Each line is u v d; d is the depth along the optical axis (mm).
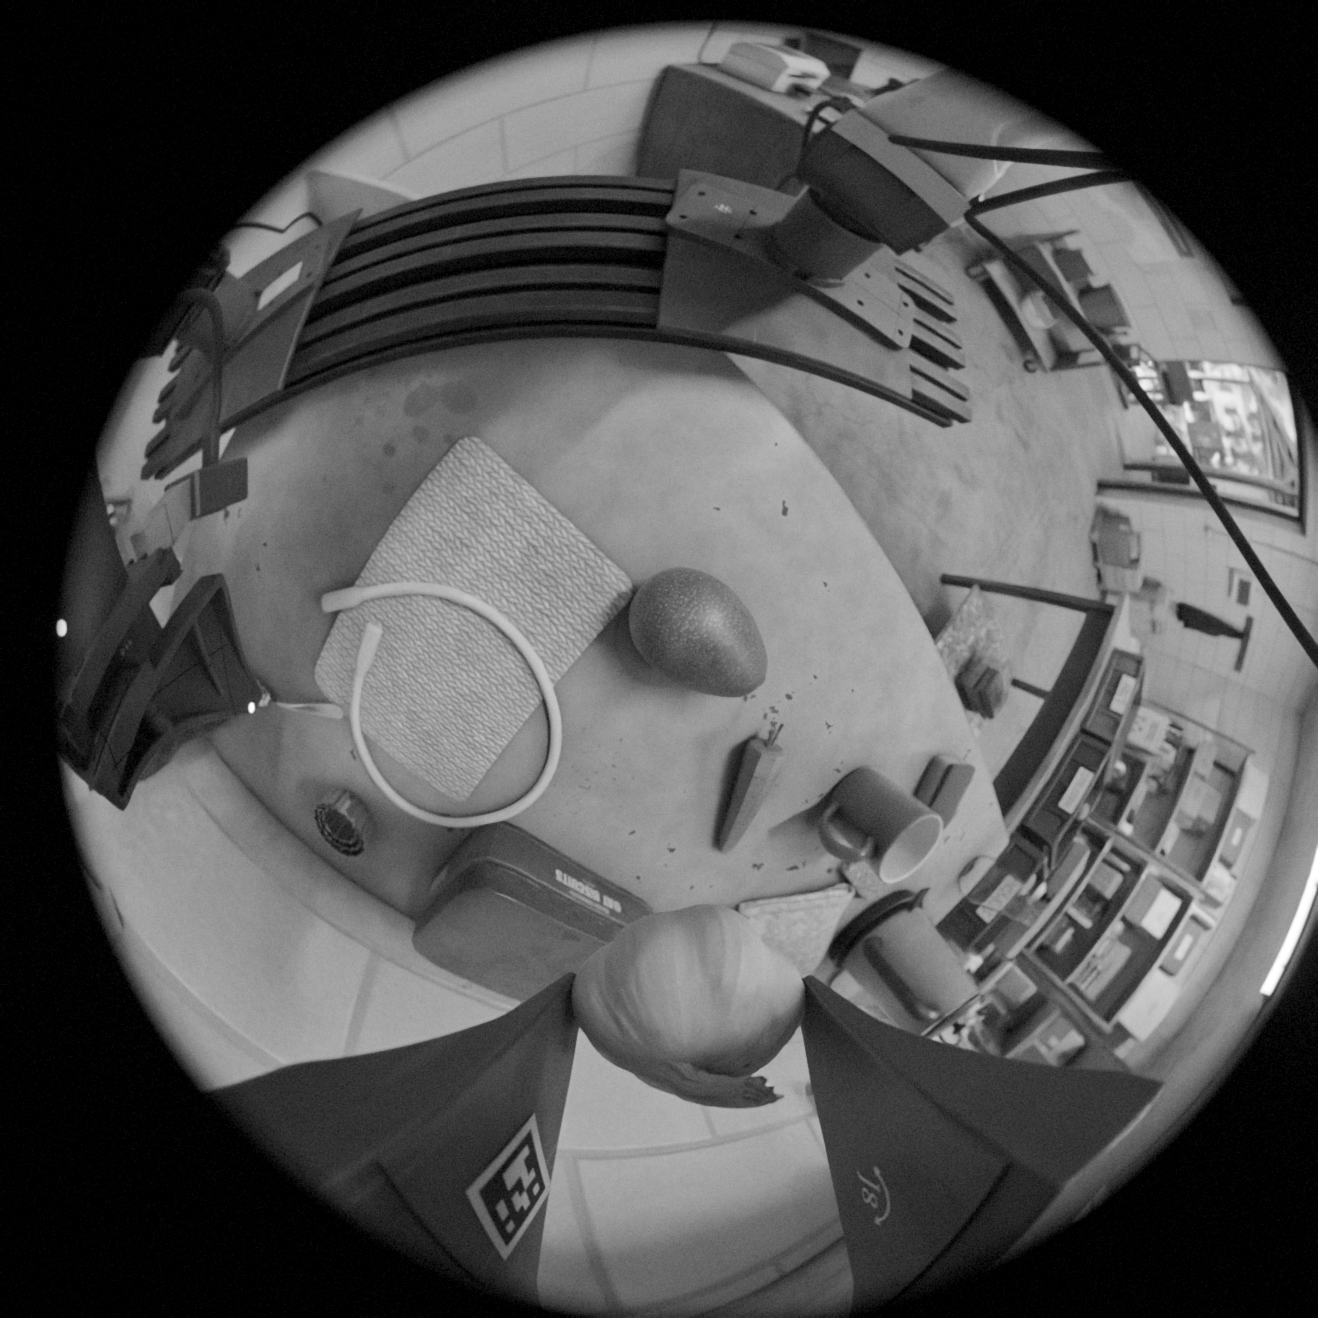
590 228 120
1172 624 1654
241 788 160
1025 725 2114
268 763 178
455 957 203
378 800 227
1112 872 1369
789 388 1038
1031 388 1332
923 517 1340
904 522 1319
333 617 181
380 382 141
